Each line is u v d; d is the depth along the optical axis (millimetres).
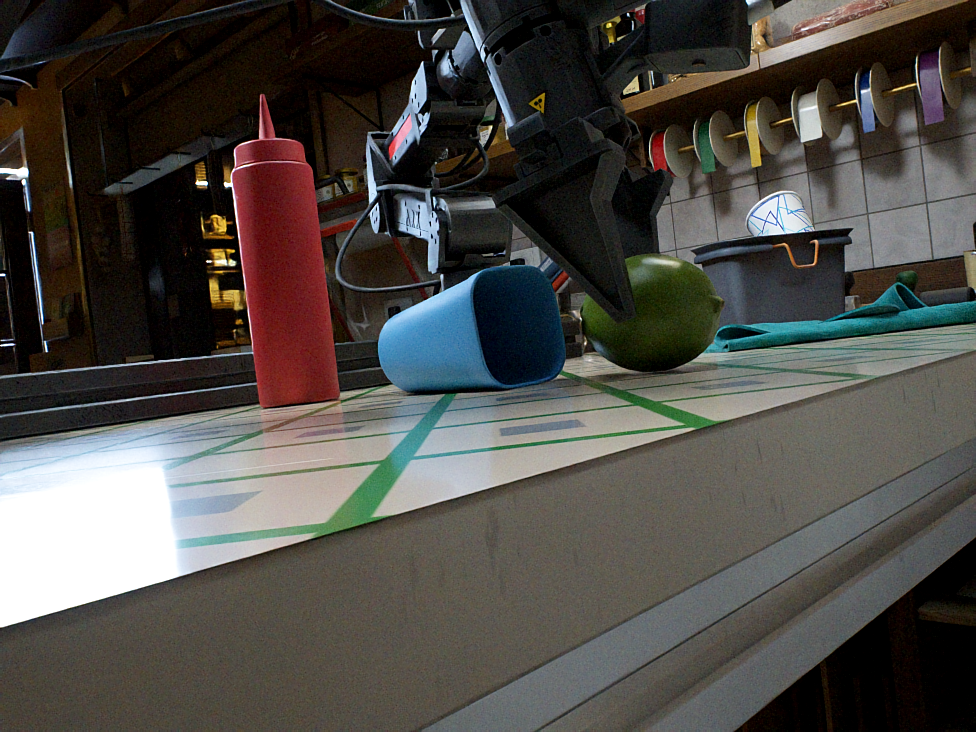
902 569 286
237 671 106
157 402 598
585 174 404
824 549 246
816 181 1605
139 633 98
